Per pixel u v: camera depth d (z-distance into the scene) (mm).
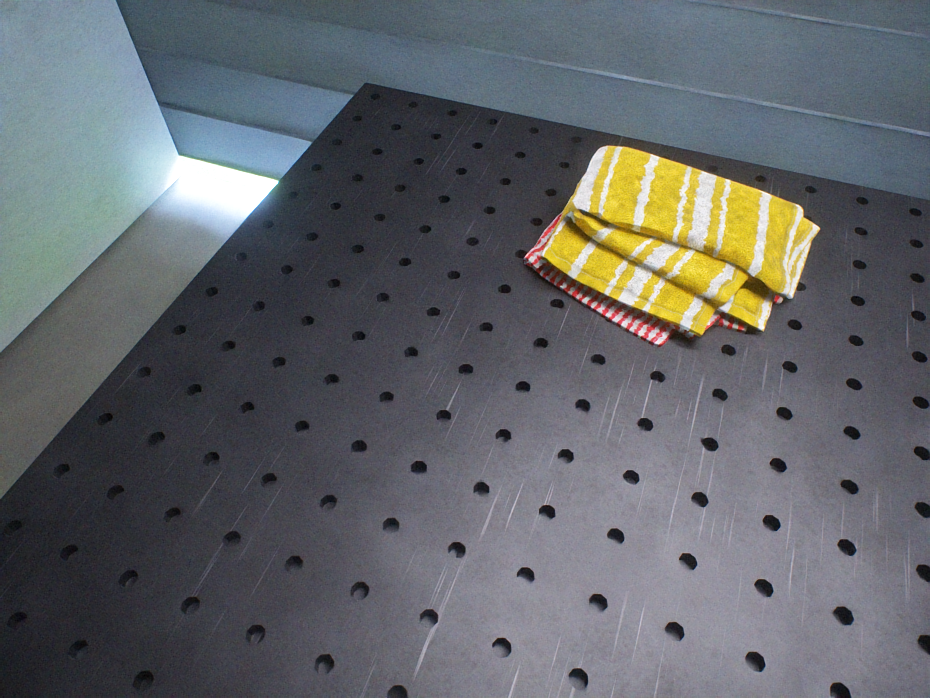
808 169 1461
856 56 1261
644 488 517
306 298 642
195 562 485
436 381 581
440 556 486
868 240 683
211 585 475
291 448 542
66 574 481
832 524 498
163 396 574
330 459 535
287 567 489
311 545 492
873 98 1308
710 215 613
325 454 538
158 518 506
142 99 1972
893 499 510
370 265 668
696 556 484
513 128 808
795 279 631
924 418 553
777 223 620
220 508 511
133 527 502
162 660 445
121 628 457
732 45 1327
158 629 457
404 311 631
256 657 445
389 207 722
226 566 483
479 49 1531
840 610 467
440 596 469
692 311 597
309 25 1641
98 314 1841
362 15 1577
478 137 798
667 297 603
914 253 671
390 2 1525
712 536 493
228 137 2039
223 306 637
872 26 1222
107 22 1790
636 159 664
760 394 569
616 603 464
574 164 764
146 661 444
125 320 1827
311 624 458
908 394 568
